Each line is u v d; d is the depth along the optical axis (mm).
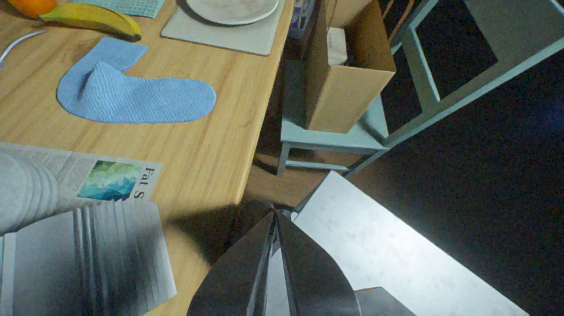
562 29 286
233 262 75
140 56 327
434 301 337
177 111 286
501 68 353
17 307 127
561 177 1186
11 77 293
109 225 163
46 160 245
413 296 338
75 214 151
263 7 392
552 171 1199
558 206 1102
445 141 1230
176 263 210
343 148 685
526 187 1137
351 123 595
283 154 754
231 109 300
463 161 1178
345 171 959
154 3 386
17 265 136
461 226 1009
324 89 468
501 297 348
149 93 292
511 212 1064
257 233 98
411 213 1017
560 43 293
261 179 1029
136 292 146
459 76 1502
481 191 1103
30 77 296
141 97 290
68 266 138
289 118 665
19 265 136
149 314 190
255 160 1072
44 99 282
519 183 1144
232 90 316
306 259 76
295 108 685
